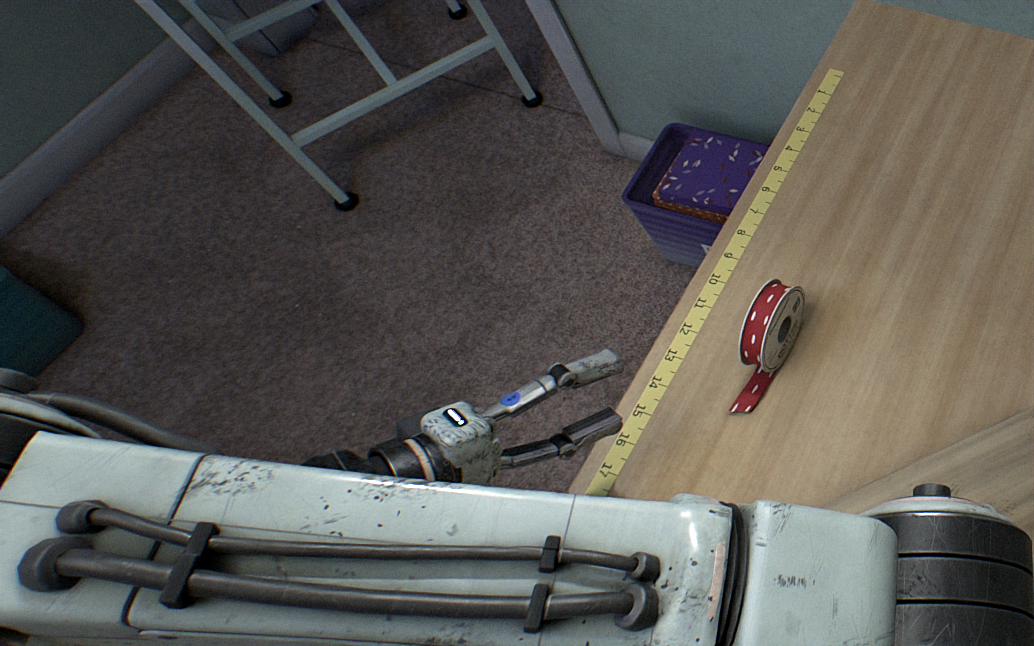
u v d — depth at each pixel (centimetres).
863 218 81.3
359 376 169.5
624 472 68.3
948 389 72.1
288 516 24.5
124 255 184.6
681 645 26.5
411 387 168.3
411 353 172.2
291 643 24.2
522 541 26.4
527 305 178.0
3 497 22.3
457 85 210.7
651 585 27.1
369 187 194.2
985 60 92.3
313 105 207.3
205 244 186.1
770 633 27.5
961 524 32.3
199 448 26.5
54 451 23.1
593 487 67.6
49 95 189.3
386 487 25.8
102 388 168.2
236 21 207.5
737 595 27.9
